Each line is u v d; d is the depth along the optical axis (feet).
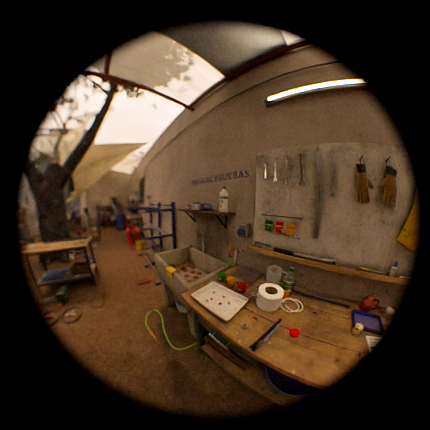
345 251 1.737
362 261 1.450
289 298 2.090
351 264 1.623
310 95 1.696
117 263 7.805
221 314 1.845
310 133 2.023
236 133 3.477
